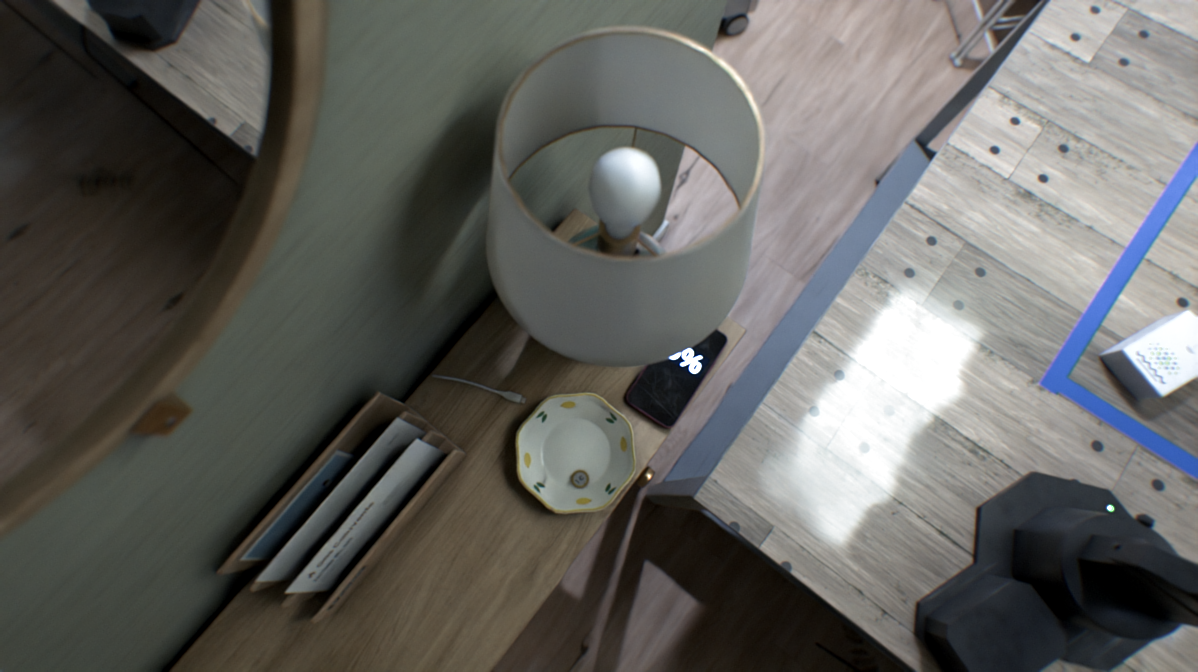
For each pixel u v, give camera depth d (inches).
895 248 32.73
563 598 58.14
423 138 19.34
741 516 29.13
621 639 57.16
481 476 30.54
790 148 70.83
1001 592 26.20
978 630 25.81
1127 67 35.60
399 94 17.05
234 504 24.48
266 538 25.95
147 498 19.34
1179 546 28.71
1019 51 35.98
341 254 19.65
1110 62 35.71
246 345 18.53
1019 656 25.55
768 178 69.81
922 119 71.77
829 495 29.36
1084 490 29.01
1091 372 30.88
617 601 58.04
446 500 30.24
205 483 21.63
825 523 29.02
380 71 15.86
